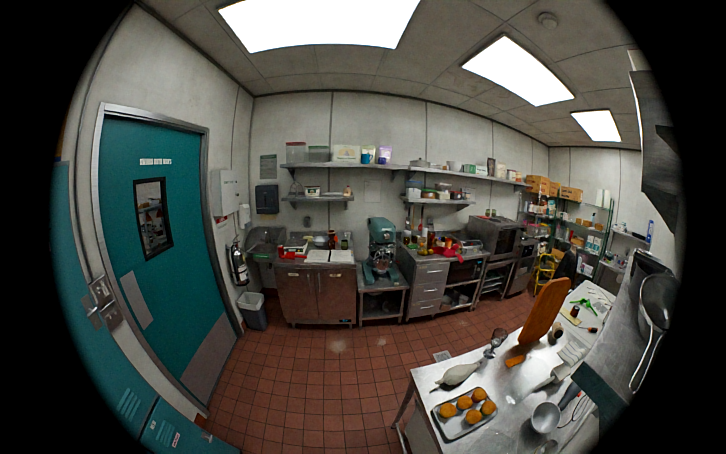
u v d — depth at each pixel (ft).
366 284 6.117
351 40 3.160
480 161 7.761
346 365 4.649
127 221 1.284
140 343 0.920
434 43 3.065
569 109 3.274
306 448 1.803
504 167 7.421
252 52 2.931
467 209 8.189
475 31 2.206
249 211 6.147
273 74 4.456
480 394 1.310
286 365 4.295
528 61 2.311
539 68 2.318
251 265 6.721
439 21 2.234
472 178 7.885
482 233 6.870
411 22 2.443
